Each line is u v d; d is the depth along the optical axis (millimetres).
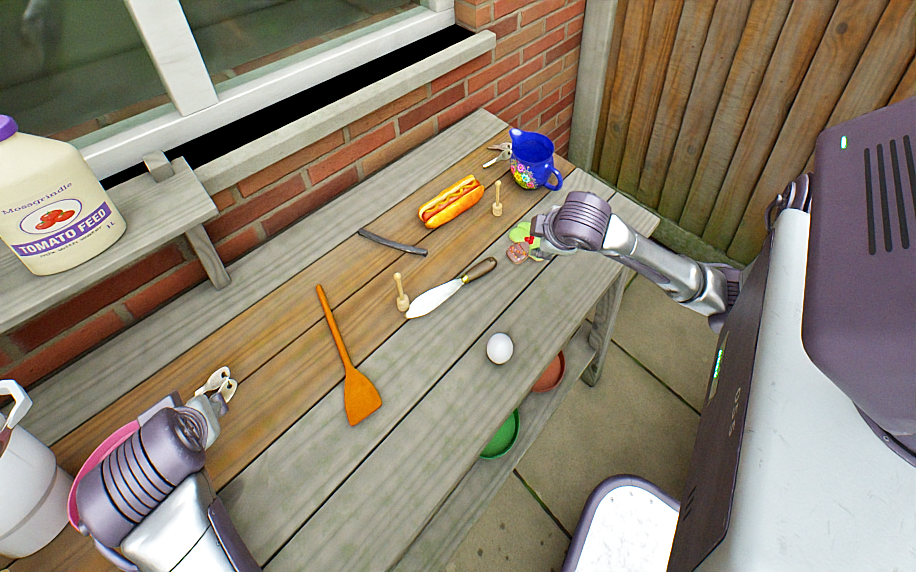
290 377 741
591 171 1980
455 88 1247
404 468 647
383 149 1129
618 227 693
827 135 340
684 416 1341
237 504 613
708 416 446
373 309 837
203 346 778
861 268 230
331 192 1055
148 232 629
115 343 780
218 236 882
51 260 562
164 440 415
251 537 587
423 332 804
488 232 981
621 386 1404
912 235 225
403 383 737
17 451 524
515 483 1209
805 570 245
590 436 1297
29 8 1693
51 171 528
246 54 1950
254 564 408
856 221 256
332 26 2174
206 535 393
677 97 1533
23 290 557
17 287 560
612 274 904
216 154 829
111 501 387
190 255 854
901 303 202
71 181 549
